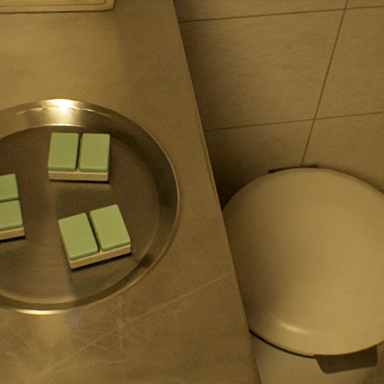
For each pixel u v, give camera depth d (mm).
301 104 1038
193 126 547
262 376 1042
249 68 962
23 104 527
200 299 475
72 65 571
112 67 573
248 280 964
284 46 940
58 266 478
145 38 590
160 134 541
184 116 551
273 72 976
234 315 470
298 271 961
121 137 530
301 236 987
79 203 503
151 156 518
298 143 1110
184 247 494
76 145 509
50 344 453
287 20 905
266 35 919
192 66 941
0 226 473
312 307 944
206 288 479
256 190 1040
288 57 958
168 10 608
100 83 563
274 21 903
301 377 1009
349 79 1013
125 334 459
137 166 522
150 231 495
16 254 480
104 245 469
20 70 566
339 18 917
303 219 1002
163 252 473
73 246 468
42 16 597
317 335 934
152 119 548
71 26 593
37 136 531
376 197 1045
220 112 1022
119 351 453
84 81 564
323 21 917
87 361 449
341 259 973
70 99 554
